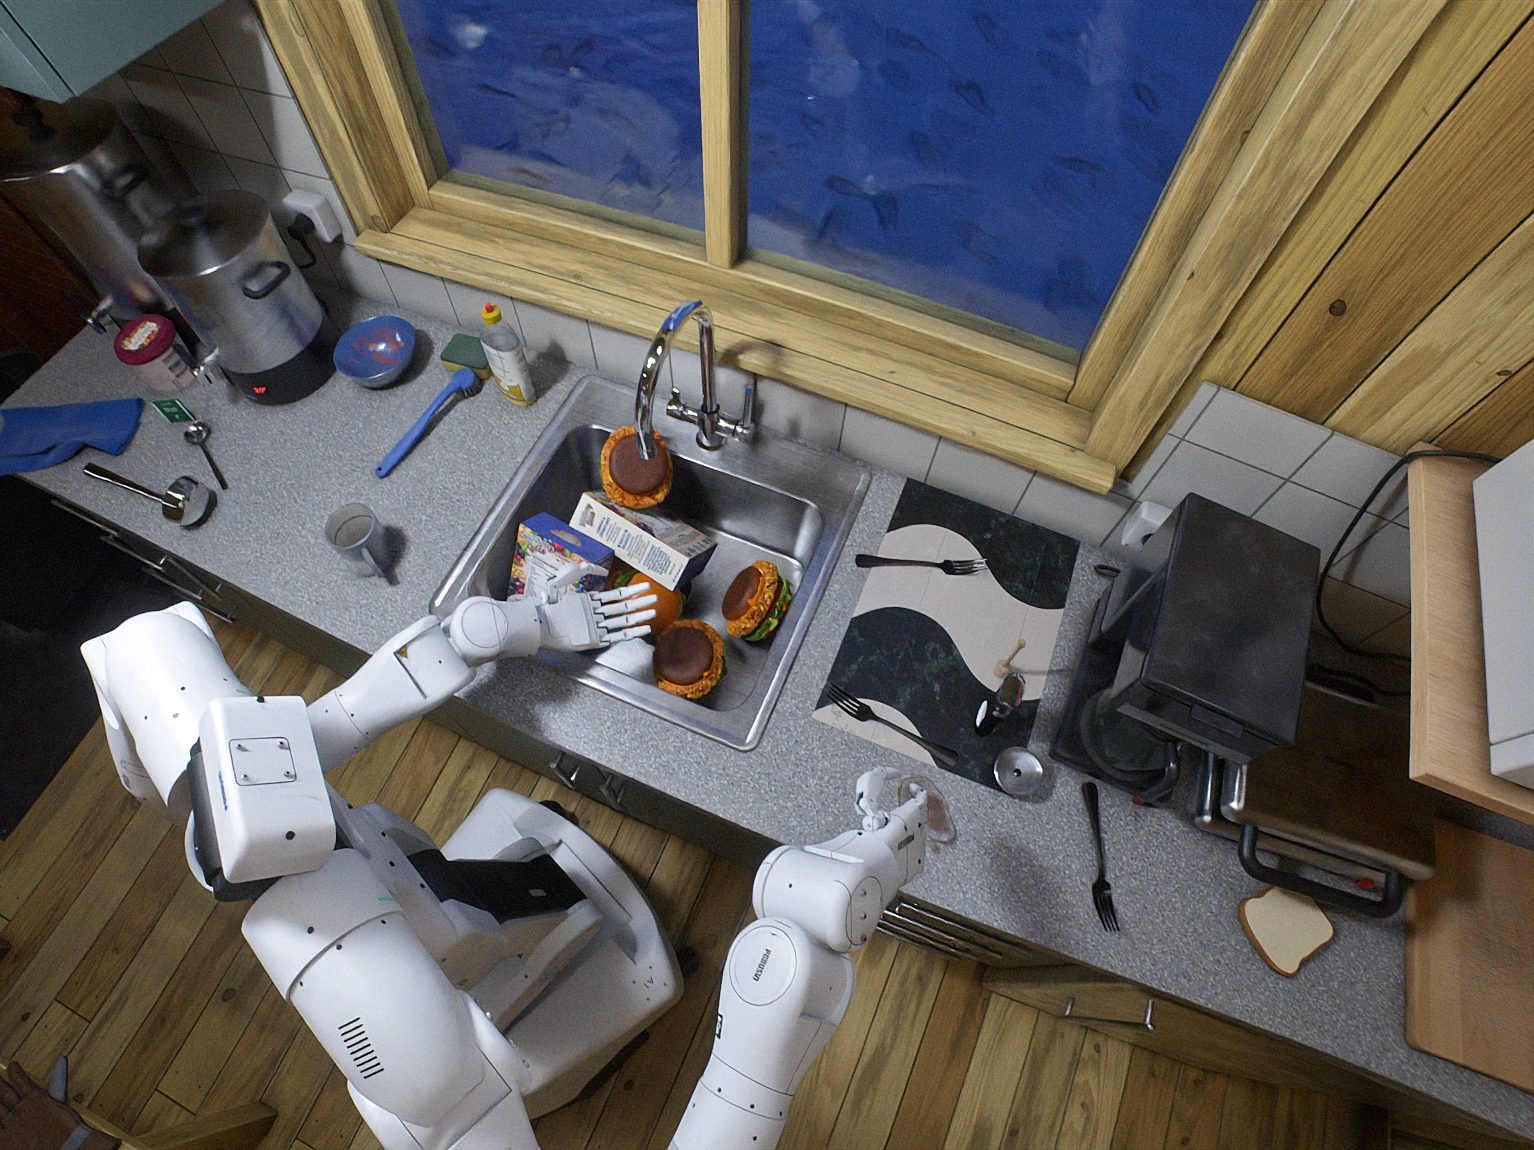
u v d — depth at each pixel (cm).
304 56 99.9
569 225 122.7
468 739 198.8
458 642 94.6
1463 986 91.4
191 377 136.5
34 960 168.5
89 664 61.4
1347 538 99.1
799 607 117.7
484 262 124.5
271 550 120.5
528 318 133.3
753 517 136.1
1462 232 64.0
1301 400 86.4
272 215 135.3
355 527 118.3
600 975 140.5
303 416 133.2
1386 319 73.7
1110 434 103.5
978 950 118.8
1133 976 94.4
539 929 118.6
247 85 108.3
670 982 140.6
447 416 133.4
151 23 83.1
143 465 128.0
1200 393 91.1
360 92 109.9
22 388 136.3
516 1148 51.2
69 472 127.1
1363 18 54.3
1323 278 73.4
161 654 60.0
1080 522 120.8
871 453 128.1
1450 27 53.2
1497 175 59.4
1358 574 103.5
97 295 127.2
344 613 115.7
